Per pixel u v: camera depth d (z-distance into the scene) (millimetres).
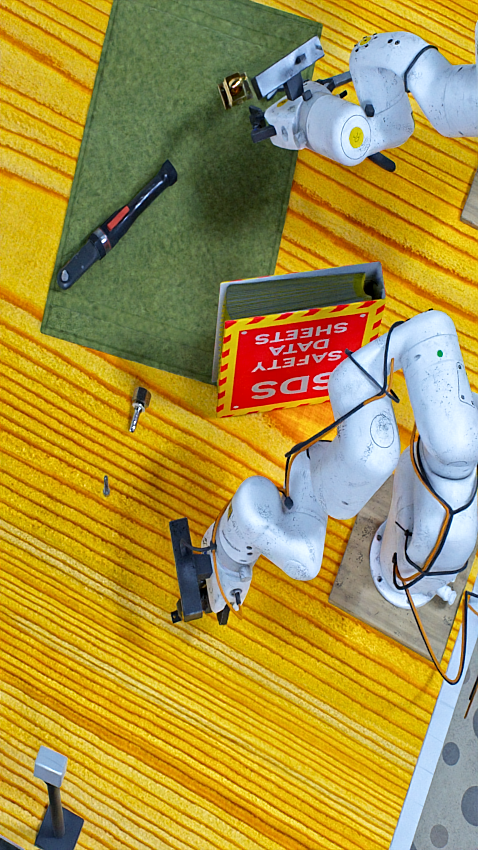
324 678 3447
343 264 3657
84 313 3611
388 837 3377
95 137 3706
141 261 3642
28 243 3649
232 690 3436
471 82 3168
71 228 3655
